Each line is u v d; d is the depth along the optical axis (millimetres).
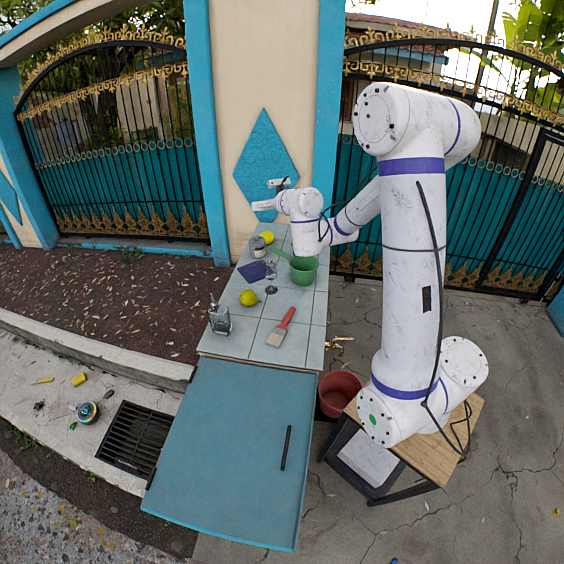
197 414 745
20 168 1713
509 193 1566
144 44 1141
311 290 1169
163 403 1332
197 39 989
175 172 1761
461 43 1020
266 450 667
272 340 941
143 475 1082
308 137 1318
